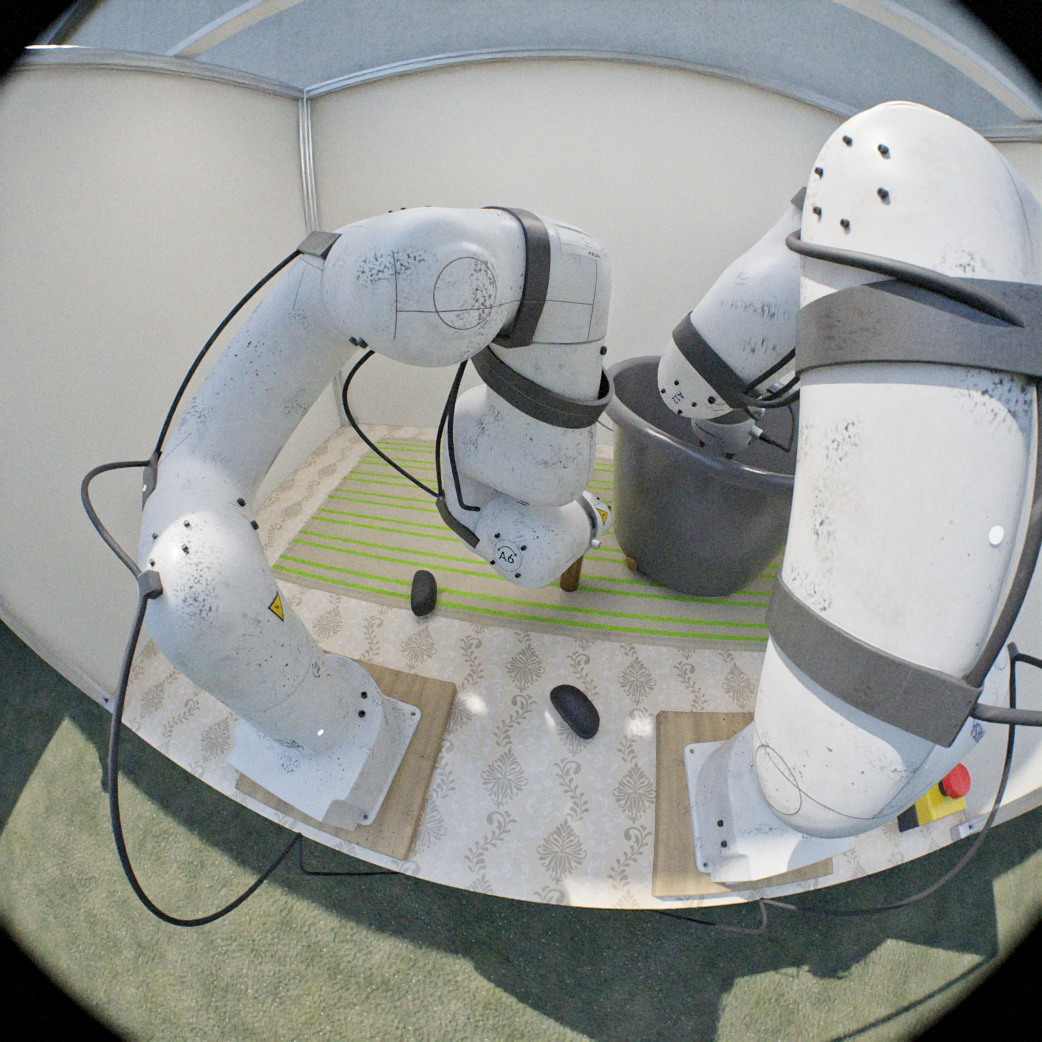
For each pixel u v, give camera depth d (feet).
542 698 1.264
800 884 0.650
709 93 1.173
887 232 0.177
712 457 1.027
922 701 0.187
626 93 1.275
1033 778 0.369
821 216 0.240
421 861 0.813
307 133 1.500
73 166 0.481
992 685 0.265
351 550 1.803
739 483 1.004
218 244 1.325
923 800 0.636
